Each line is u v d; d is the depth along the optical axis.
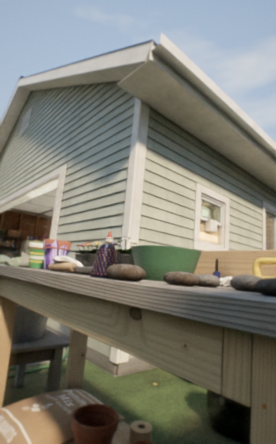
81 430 0.779
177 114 2.713
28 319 1.386
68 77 3.620
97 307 0.549
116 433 0.984
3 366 1.096
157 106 2.611
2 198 6.108
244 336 0.313
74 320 0.607
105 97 3.145
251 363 0.302
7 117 6.416
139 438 0.861
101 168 2.902
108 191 2.685
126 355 2.161
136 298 0.415
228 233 3.438
